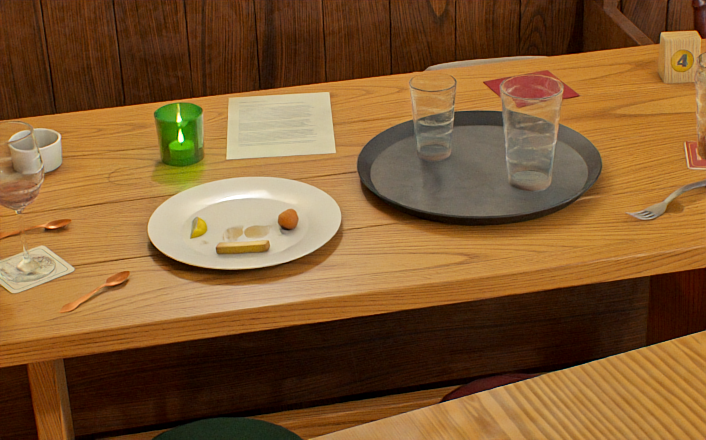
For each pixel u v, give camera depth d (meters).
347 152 2.328
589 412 1.286
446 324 2.913
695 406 1.288
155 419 2.879
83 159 2.345
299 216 2.135
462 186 2.198
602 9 3.061
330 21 3.072
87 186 2.261
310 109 2.476
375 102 2.492
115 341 1.913
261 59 3.079
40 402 2.177
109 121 2.469
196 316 1.921
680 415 1.277
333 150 2.334
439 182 2.212
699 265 2.039
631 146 2.305
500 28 3.154
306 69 3.109
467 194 2.175
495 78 2.561
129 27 2.994
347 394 2.941
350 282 1.978
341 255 2.043
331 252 2.051
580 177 2.208
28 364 2.145
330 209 2.131
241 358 2.856
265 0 3.024
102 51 3.005
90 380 2.812
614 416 1.280
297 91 2.546
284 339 2.856
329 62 3.112
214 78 3.078
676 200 2.143
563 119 2.402
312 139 2.373
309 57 3.098
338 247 2.063
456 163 2.266
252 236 2.089
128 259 2.058
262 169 2.287
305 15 3.055
